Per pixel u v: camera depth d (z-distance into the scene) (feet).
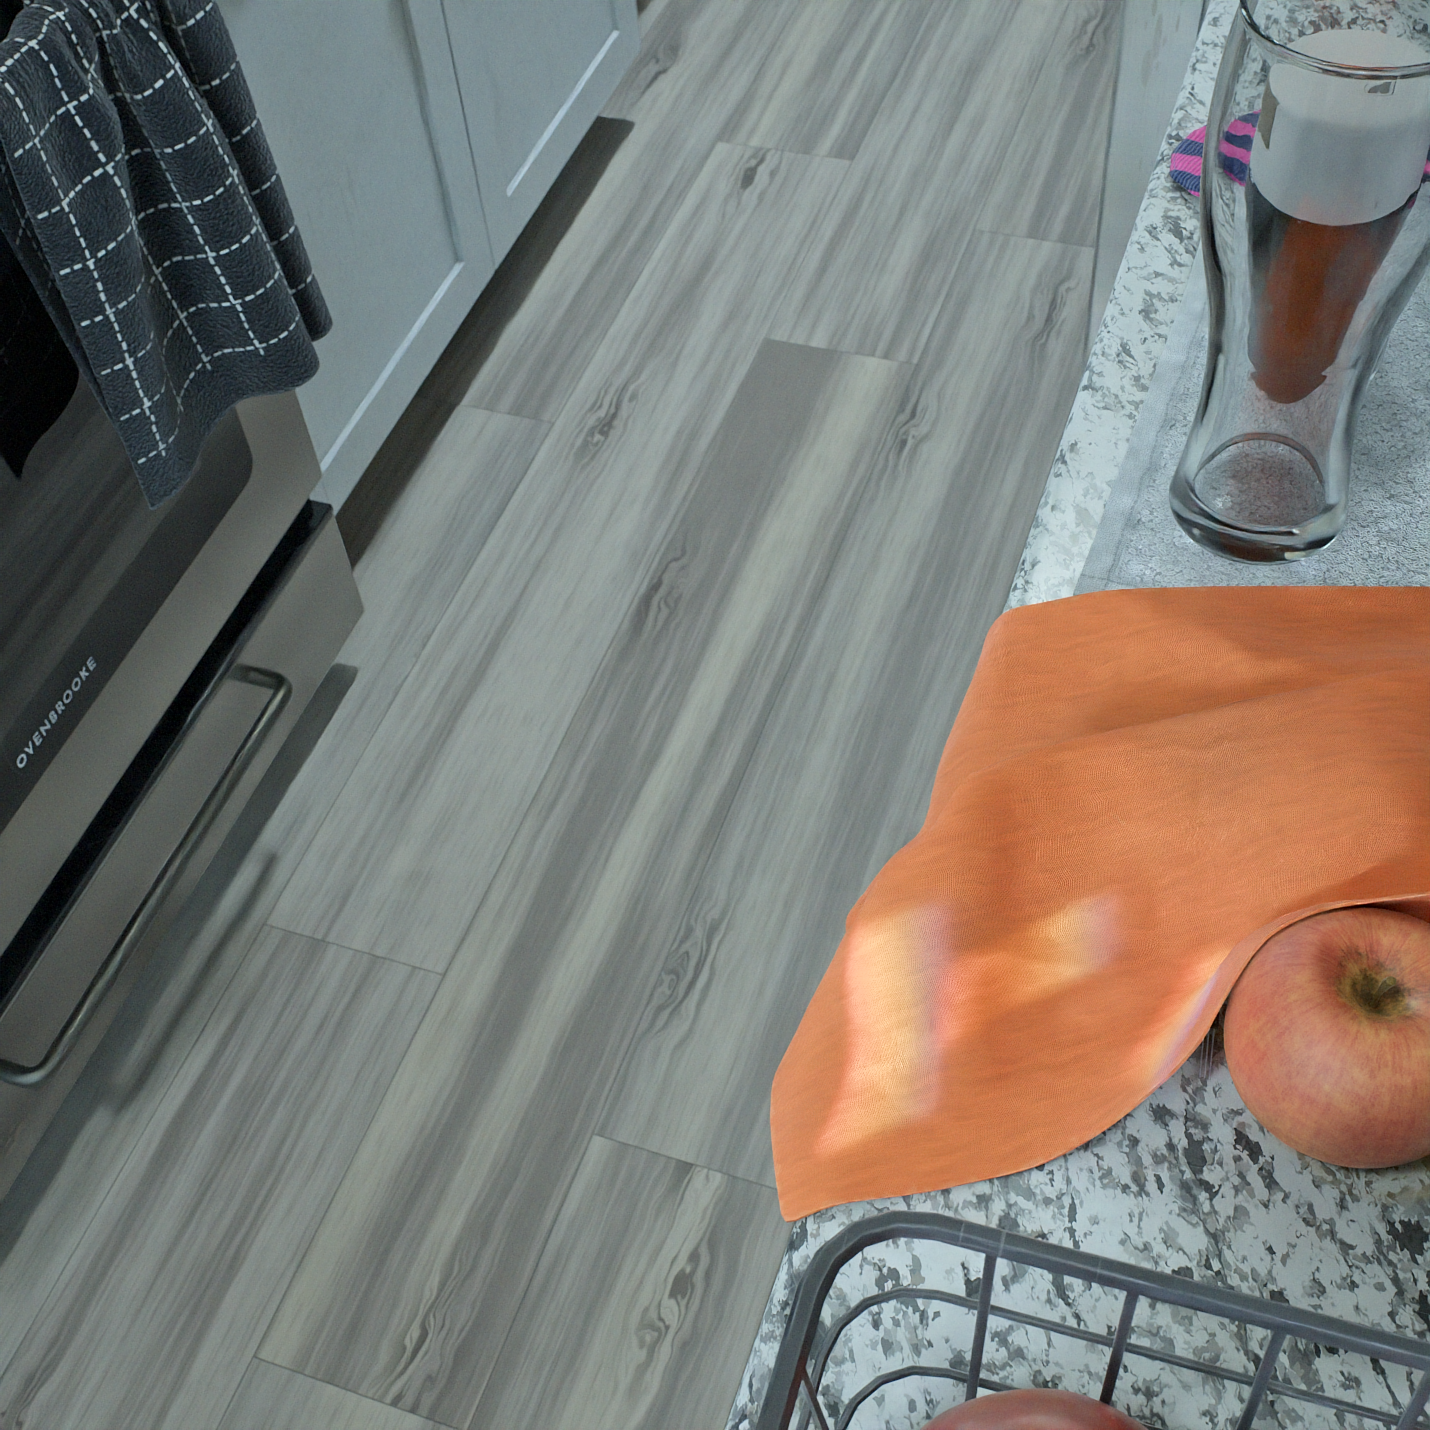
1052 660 1.900
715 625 5.986
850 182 7.421
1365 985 1.473
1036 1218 1.536
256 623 5.233
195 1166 4.923
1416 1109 1.416
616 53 7.288
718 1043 5.031
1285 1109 1.468
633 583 6.131
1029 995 1.653
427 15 5.788
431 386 6.838
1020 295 6.899
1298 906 1.622
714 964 5.188
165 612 4.781
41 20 3.549
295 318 4.333
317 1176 4.877
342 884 5.460
